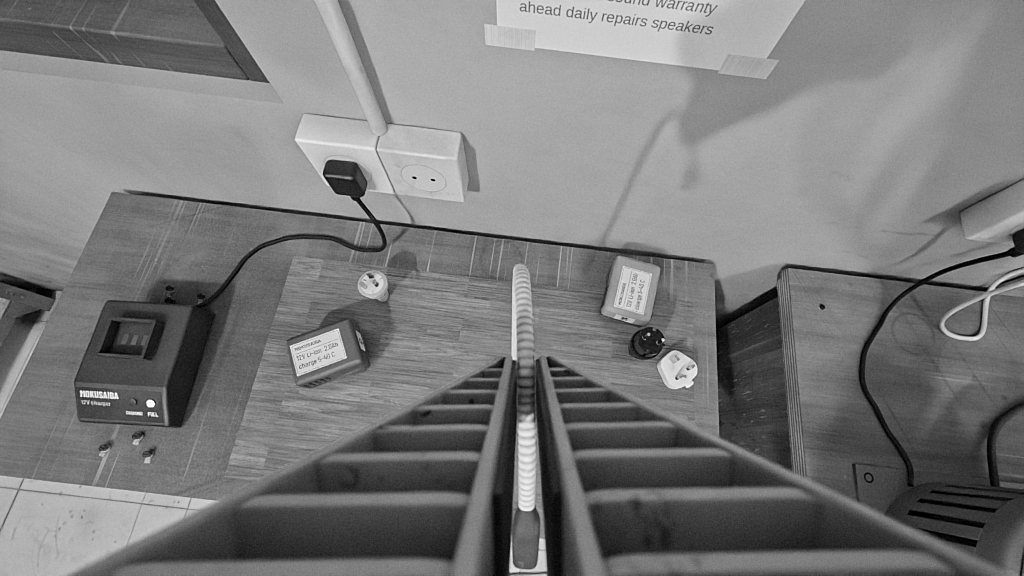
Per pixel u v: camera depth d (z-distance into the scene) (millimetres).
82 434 558
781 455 724
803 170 467
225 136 525
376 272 587
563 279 657
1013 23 299
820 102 380
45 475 541
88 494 1257
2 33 439
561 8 324
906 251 601
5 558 1198
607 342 626
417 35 361
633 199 555
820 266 672
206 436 564
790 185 493
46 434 556
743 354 828
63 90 477
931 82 349
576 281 656
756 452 798
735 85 373
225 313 617
